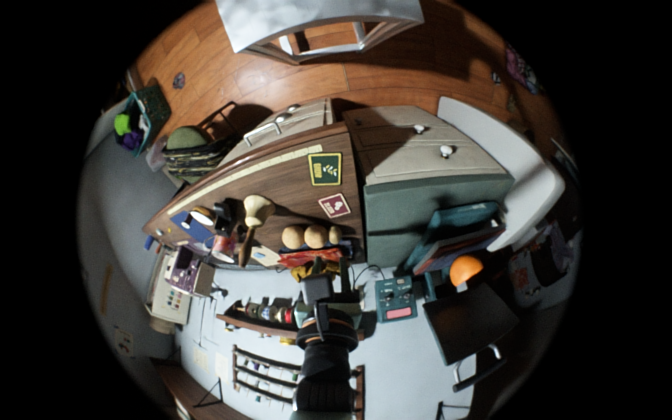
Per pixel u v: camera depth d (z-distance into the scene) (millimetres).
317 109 410
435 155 290
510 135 208
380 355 431
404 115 495
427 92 557
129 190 424
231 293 758
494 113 459
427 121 428
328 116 325
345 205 342
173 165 422
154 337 356
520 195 239
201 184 264
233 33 74
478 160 248
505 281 1836
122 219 361
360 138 411
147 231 456
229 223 329
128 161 358
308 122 315
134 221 492
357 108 722
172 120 528
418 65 423
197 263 433
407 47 341
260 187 290
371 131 439
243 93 576
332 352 101
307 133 211
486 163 235
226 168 241
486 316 183
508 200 312
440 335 216
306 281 106
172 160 400
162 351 348
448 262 336
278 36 123
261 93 603
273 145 219
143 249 561
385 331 491
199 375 372
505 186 203
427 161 283
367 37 233
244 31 79
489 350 827
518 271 1373
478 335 155
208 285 450
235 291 762
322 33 329
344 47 348
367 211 301
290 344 444
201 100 516
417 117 465
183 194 280
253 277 797
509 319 122
